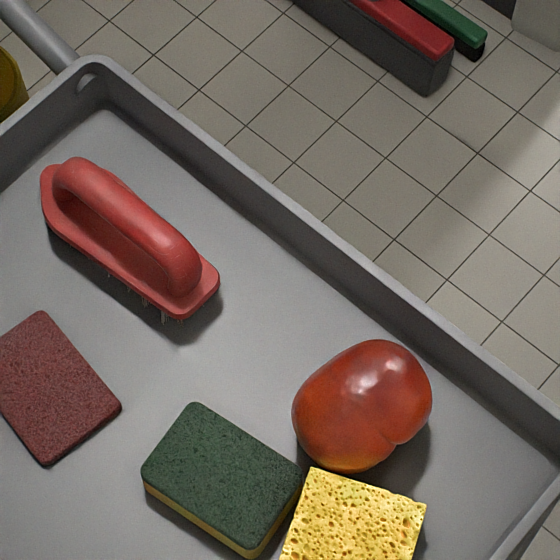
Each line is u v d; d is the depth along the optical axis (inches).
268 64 80.05
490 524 34.05
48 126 38.86
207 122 78.18
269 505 33.03
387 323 36.58
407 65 77.69
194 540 33.93
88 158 39.22
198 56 80.37
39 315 36.49
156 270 35.91
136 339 36.52
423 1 79.29
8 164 38.45
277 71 79.81
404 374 32.64
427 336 35.38
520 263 73.69
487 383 34.73
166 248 34.13
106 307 36.97
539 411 33.61
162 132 38.78
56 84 37.92
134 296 37.12
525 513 34.12
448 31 79.45
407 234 74.60
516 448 34.98
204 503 33.08
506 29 81.05
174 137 38.37
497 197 75.65
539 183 76.04
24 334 36.24
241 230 38.06
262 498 33.12
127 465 34.86
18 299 37.12
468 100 78.71
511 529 33.94
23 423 35.06
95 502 34.42
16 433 35.31
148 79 79.62
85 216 36.70
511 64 79.86
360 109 78.50
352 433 32.23
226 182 37.94
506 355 71.16
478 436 35.14
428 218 75.06
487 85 79.18
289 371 36.03
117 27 81.41
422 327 35.18
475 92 78.96
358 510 32.62
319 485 32.93
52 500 34.46
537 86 79.11
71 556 33.79
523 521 31.96
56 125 39.18
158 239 34.22
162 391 35.80
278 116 78.33
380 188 76.00
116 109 39.93
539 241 74.31
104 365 36.17
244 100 78.87
